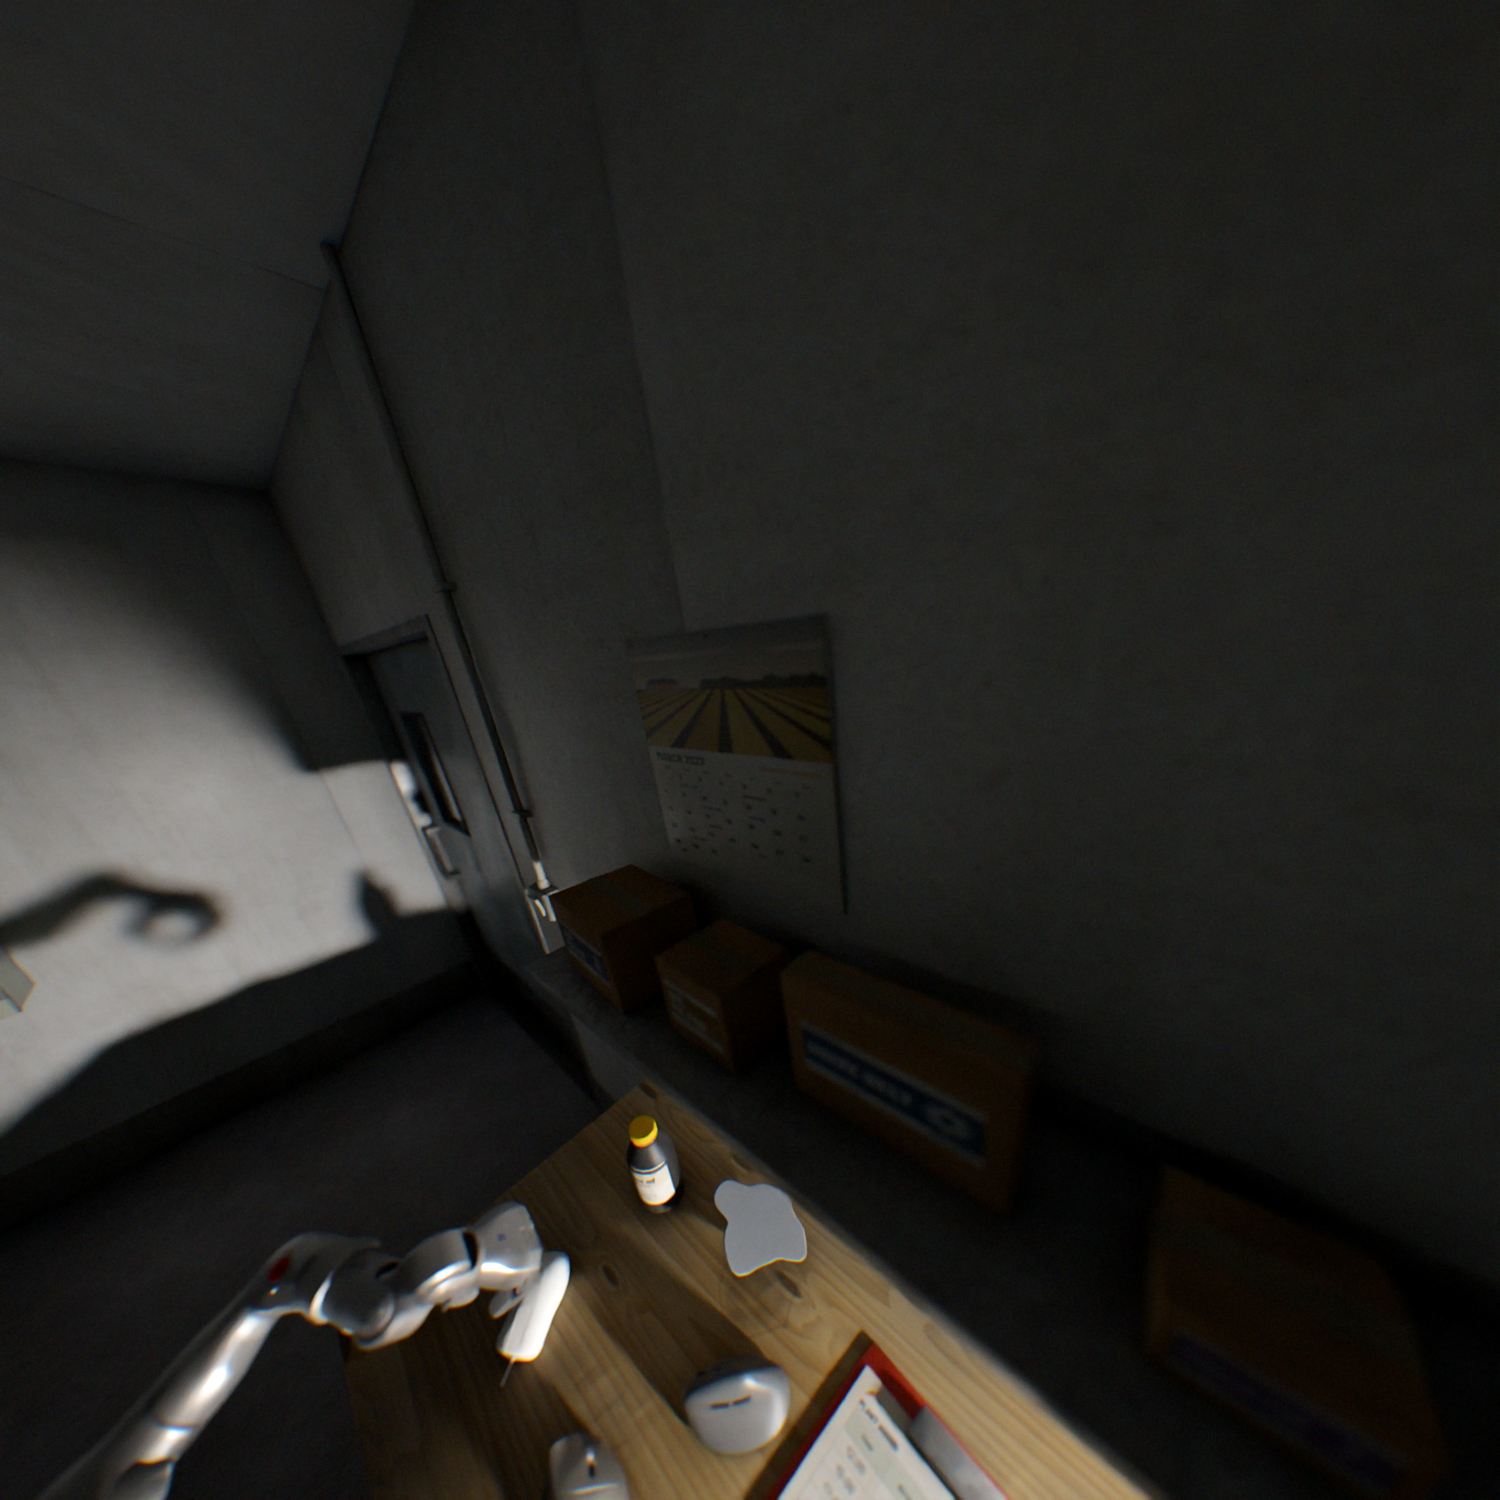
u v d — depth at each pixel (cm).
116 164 61.1
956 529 34.7
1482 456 20.8
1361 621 24.5
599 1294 67.0
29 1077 147.3
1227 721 29.1
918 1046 37.6
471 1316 65.9
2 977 133.0
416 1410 57.8
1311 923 29.9
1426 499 22.1
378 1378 60.8
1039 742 36.2
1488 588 21.9
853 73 29.5
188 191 65.1
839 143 31.2
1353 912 28.5
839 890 54.9
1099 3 23.0
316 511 134.6
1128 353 26.4
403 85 54.3
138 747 152.3
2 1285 135.0
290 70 53.4
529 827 112.8
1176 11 21.7
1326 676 25.9
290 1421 105.1
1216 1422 28.1
